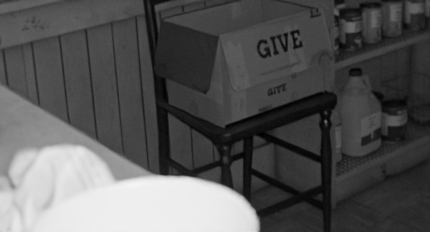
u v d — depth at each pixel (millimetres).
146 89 2431
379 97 2894
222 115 2023
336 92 2932
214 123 2061
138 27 2368
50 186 452
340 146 2682
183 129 2549
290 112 2102
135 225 421
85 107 2313
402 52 3117
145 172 598
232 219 396
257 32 2026
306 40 2114
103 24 2274
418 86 3160
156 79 2279
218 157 2662
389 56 3074
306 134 2633
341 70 2924
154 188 419
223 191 401
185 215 417
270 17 2344
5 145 666
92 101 2323
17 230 445
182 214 418
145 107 2442
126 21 2339
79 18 2222
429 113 2915
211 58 1977
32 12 2132
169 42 2127
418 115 2925
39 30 2156
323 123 2222
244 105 2056
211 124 2059
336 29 2520
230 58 1972
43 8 2149
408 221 2508
